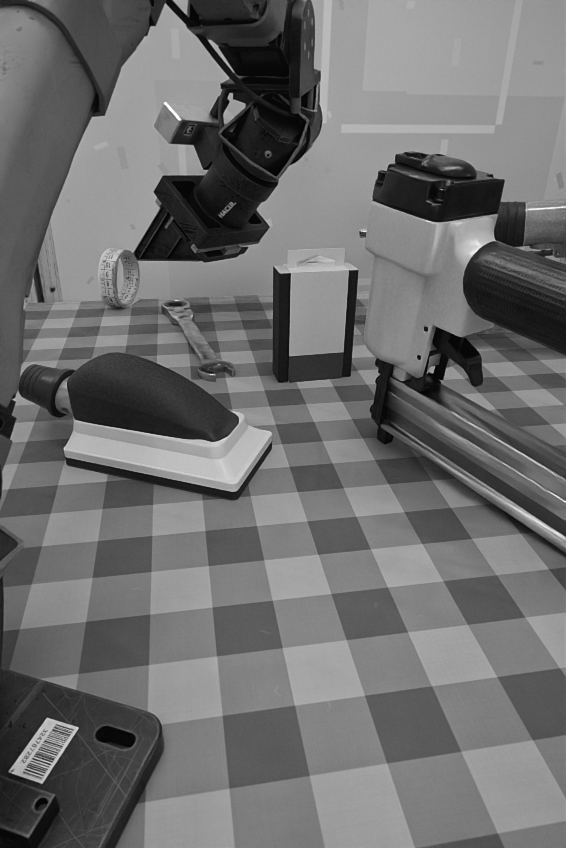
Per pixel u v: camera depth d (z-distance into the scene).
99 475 0.401
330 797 0.221
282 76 0.520
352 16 0.741
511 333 0.589
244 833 0.210
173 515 0.365
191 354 0.584
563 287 0.290
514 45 0.792
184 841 0.207
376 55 0.766
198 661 0.272
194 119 0.543
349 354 0.533
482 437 0.357
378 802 0.220
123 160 0.767
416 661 0.274
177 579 0.318
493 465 0.356
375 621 0.294
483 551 0.340
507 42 0.789
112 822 0.203
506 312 0.313
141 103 0.742
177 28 0.713
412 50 0.772
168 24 0.709
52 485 0.390
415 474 0.408
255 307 0.712
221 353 0.588
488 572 0.326
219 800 0.219
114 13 0.246
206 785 0.224
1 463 0.220
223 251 0.590
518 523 0.363
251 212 0.572
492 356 0.591
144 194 0.791
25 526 0.354
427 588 0.315
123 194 0.786
